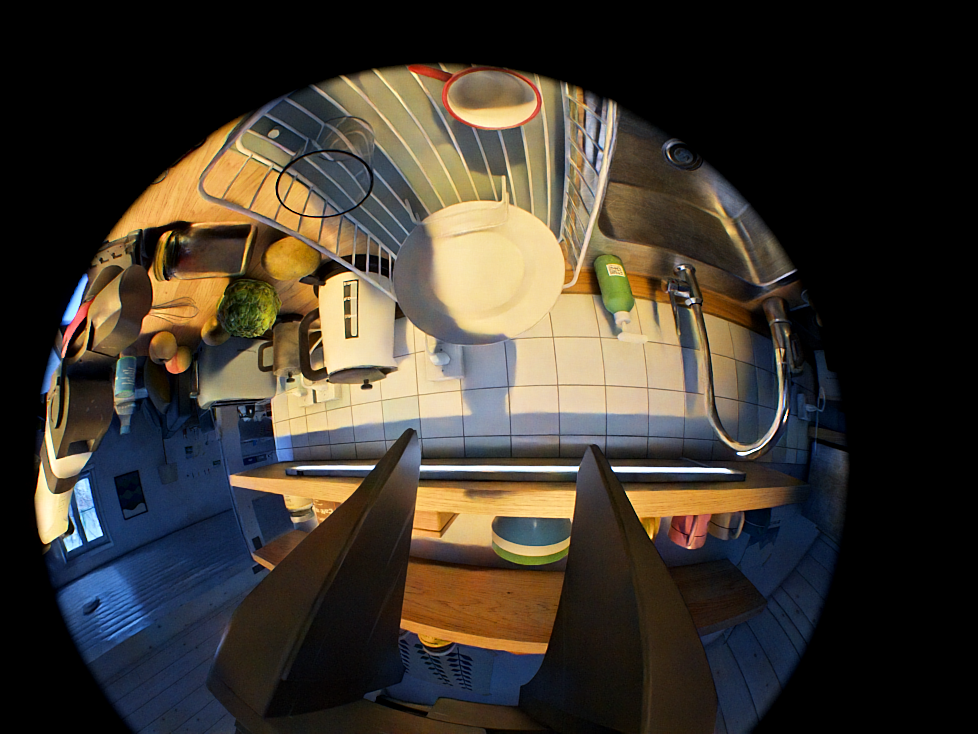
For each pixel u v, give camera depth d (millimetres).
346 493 363
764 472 163
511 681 640
